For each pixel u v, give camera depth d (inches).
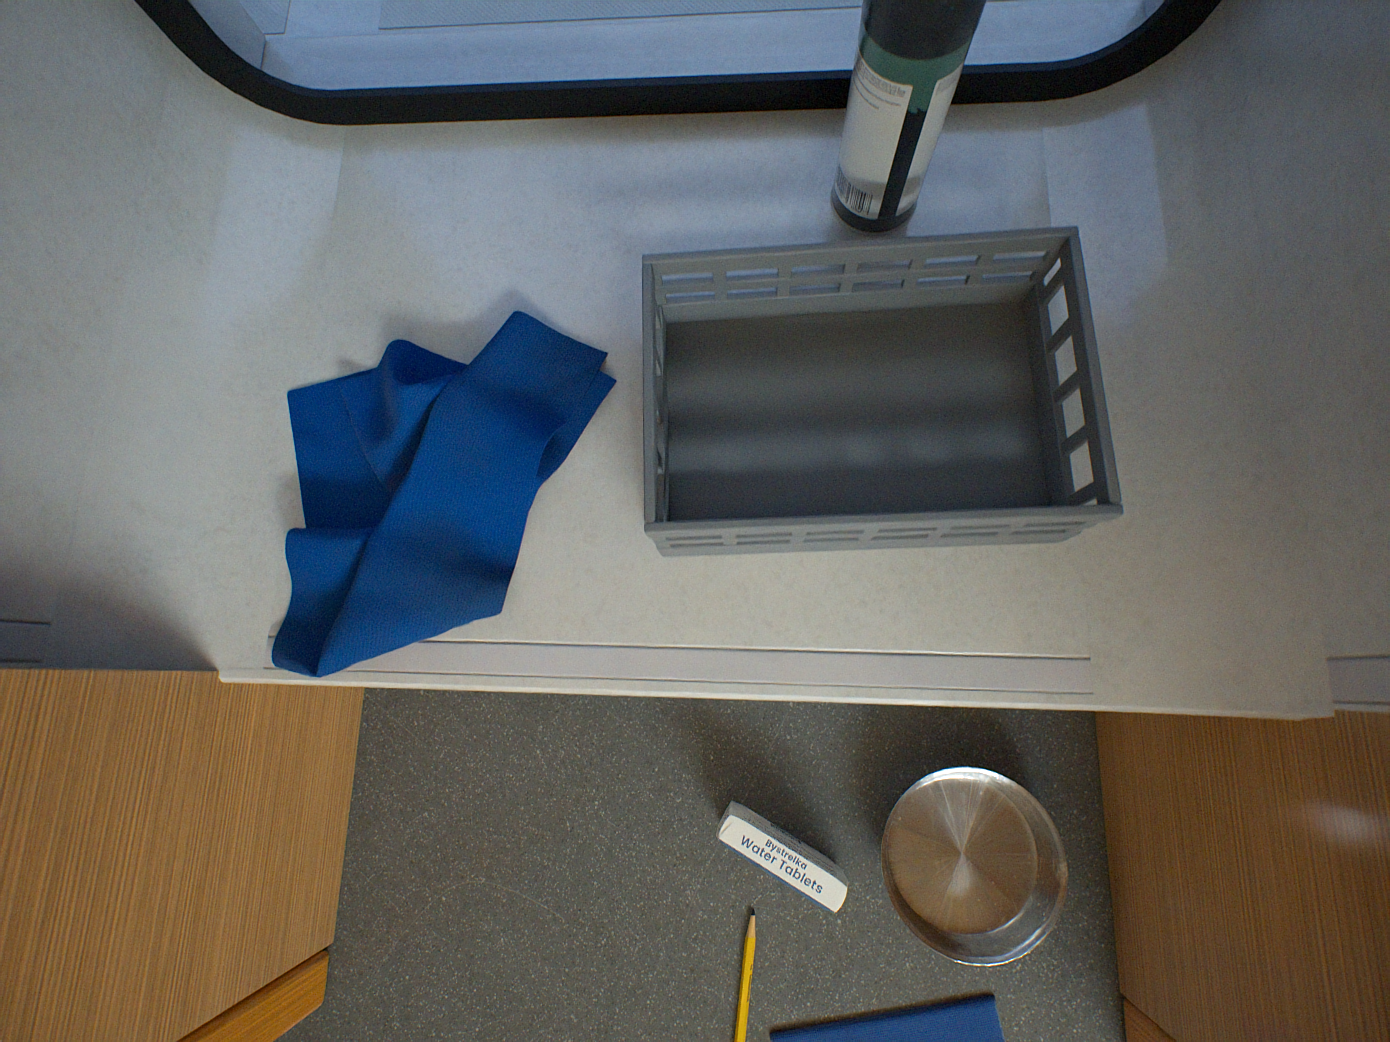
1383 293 12.68
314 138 21.85
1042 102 20.31
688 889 23.10
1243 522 15.78
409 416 18.62
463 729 24.76
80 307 16.70
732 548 17.29
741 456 18.54
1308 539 14.34
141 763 16.06
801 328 19.18
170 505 18.48
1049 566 17.53
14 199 15.19
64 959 14.30
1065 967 21.80
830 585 17.84
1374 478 12.83
